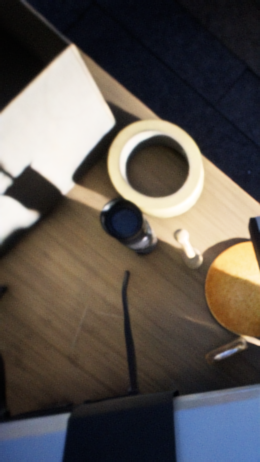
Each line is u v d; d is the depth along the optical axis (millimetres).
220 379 364
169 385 357
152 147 359
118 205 286
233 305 364
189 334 361
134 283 353
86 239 347
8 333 335
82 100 280
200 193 365
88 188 349
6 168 266
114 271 351
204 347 363
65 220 345
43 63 326
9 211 300
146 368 354
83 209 347
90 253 348
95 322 347
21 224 324
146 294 355
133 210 287
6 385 334
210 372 363
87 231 348
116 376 349
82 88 272
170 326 358
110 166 329
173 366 358
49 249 342
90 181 349
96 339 347
